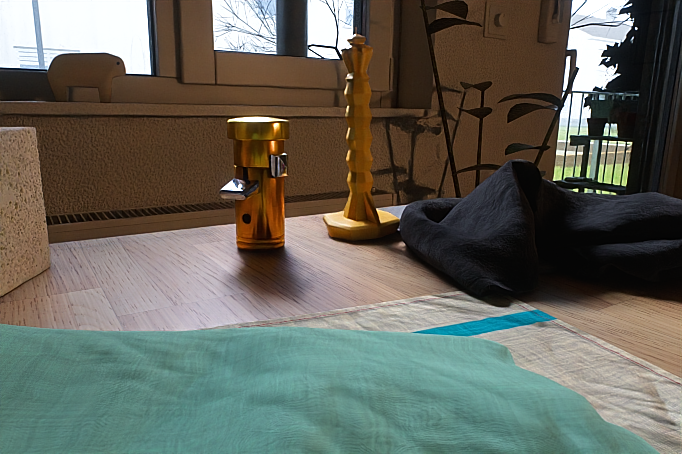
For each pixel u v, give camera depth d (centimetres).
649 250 37.5
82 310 32.3
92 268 40.6
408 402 17.5
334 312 32.4
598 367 25.9
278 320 31.0
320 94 125.7
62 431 17.4
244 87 115.0
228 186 43.3
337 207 103.7
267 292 36.0
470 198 45.6
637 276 37.8
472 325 30.7
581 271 39.4
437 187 134.6
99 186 90.5
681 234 39.2
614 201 43.7
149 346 22.4
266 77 115.3
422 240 41.6
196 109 94.0
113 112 86.6
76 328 29.7
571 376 25.0
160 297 34.7
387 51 131.5
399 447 15.7
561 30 149.0
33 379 19.7
